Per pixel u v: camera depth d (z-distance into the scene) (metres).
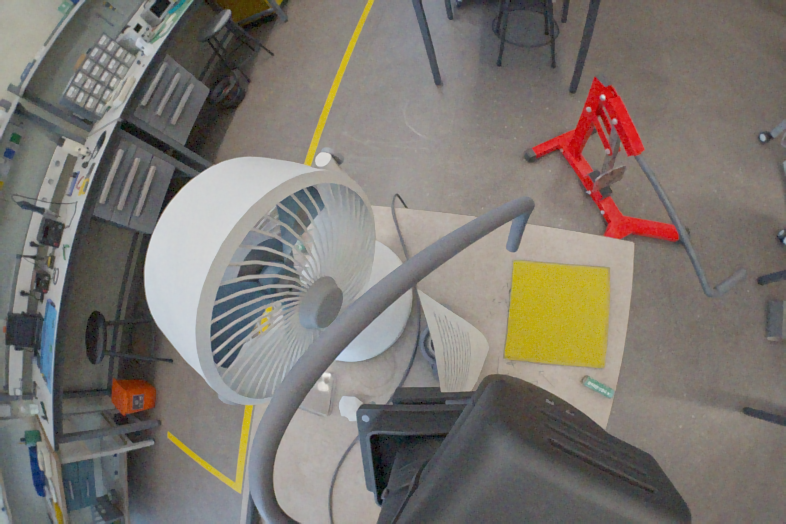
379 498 0.160
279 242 0.307
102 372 1.639
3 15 0.493
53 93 1.002
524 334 0.394
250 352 0.356
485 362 0.410
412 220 0.488
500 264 0.429
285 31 1.926
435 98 1.339
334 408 0.472
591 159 1.044
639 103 0.989
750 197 0.735
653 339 0.852
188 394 1.532
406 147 1.337
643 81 0.989
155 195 1.417
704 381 0.734
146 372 1.718
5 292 0.967
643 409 0.815
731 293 0.741
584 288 0.376
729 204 0.782
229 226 0.181
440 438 0.143
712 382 0.718
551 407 0.064
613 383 0.341
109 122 1.128
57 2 0.753
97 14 0.996
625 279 0.360
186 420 1.509
